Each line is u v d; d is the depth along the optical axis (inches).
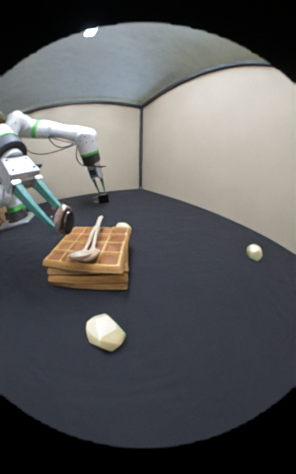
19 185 5.30
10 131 4.47
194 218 23.40
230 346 4.69
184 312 7.49
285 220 13.13
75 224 20.28
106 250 10.03
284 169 10.76
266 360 2.65
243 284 9.01
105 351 5.05
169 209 27.95
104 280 8.74
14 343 3.35
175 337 5.94
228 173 21.61
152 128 38.50
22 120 9.90
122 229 13.29
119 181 51.63
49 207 32.16
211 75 10.79
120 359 4.72
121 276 8.92
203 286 9.42
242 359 3.60
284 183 11.68
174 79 36.47
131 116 39.71
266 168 13.94
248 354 3.72
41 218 5.98
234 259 12.29
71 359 4.15
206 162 25.55
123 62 21.53
